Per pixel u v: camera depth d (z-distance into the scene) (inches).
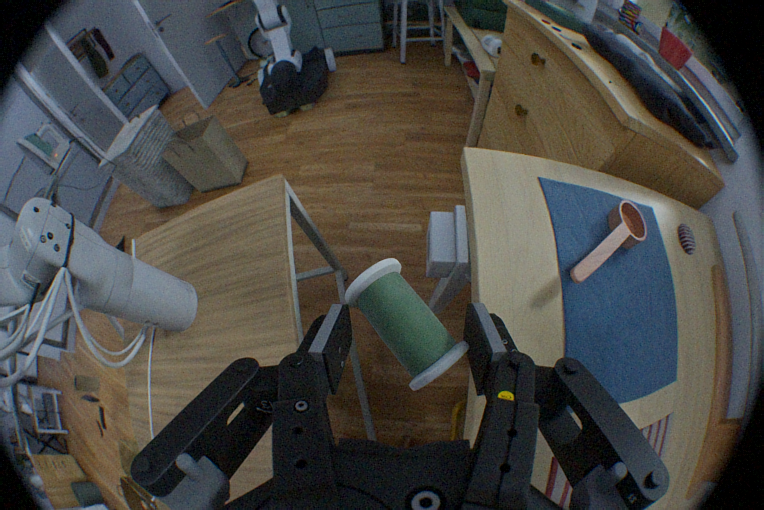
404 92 53.37
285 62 43.66
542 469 5.45
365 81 56.93
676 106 4.02
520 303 7.53
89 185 49.62
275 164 49.73
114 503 23.82
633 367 5.81
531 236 8.20
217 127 38.17
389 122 49.82
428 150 45.96
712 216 6.38
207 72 59.07
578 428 2.11
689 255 6.37
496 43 24.67
